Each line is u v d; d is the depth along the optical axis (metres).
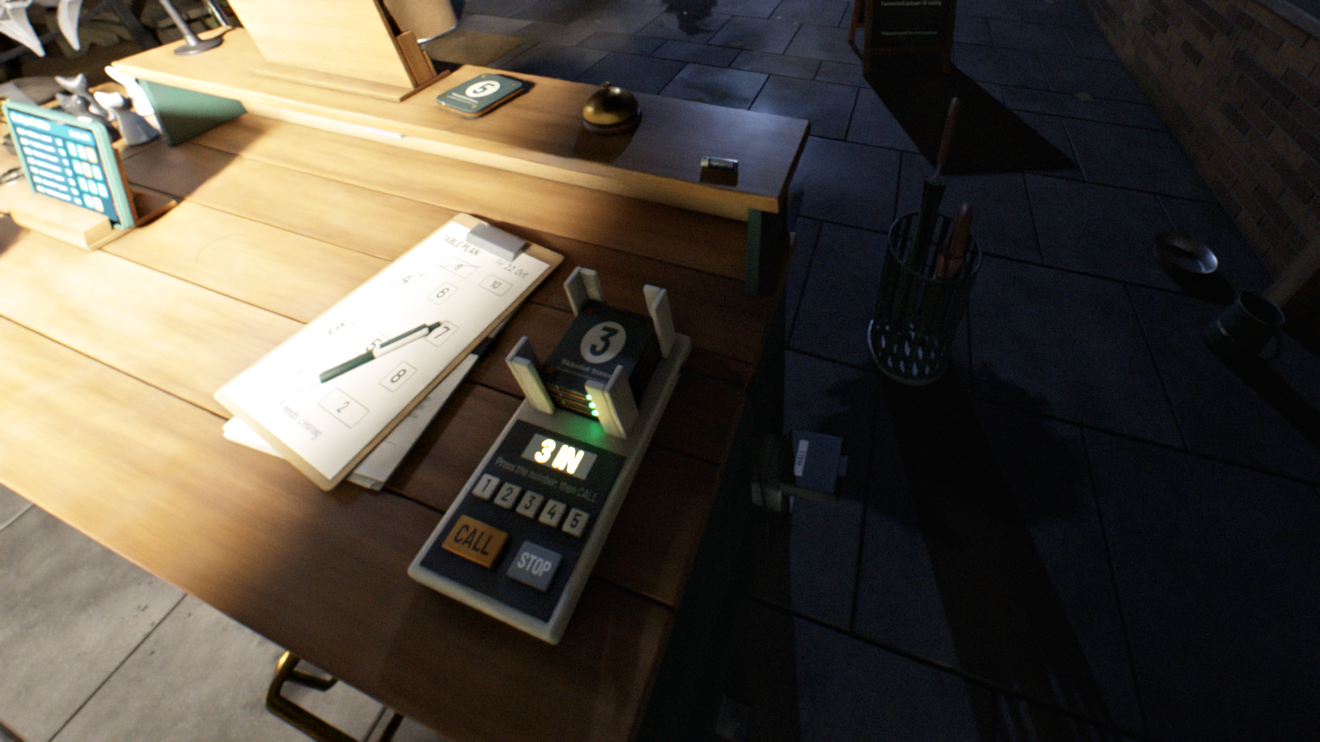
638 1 4.271
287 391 0.536
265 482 0.475
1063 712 0.944
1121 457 1.327
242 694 0.931
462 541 0.416
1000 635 1.033
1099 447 1.348
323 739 0.406
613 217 0.795
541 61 3.275
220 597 0.403
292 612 0.398
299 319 0.628
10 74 3.019
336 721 0.909
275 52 0.826
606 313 0.558
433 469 0.490
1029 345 1.606
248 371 0.554
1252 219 2.002
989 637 1.031
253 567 0.421
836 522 1.199
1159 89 2.880
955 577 1.114
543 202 0.821
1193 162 2.447
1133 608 1.070
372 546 0.437
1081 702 0.953
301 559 0.427
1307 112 1.812
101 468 0.479
